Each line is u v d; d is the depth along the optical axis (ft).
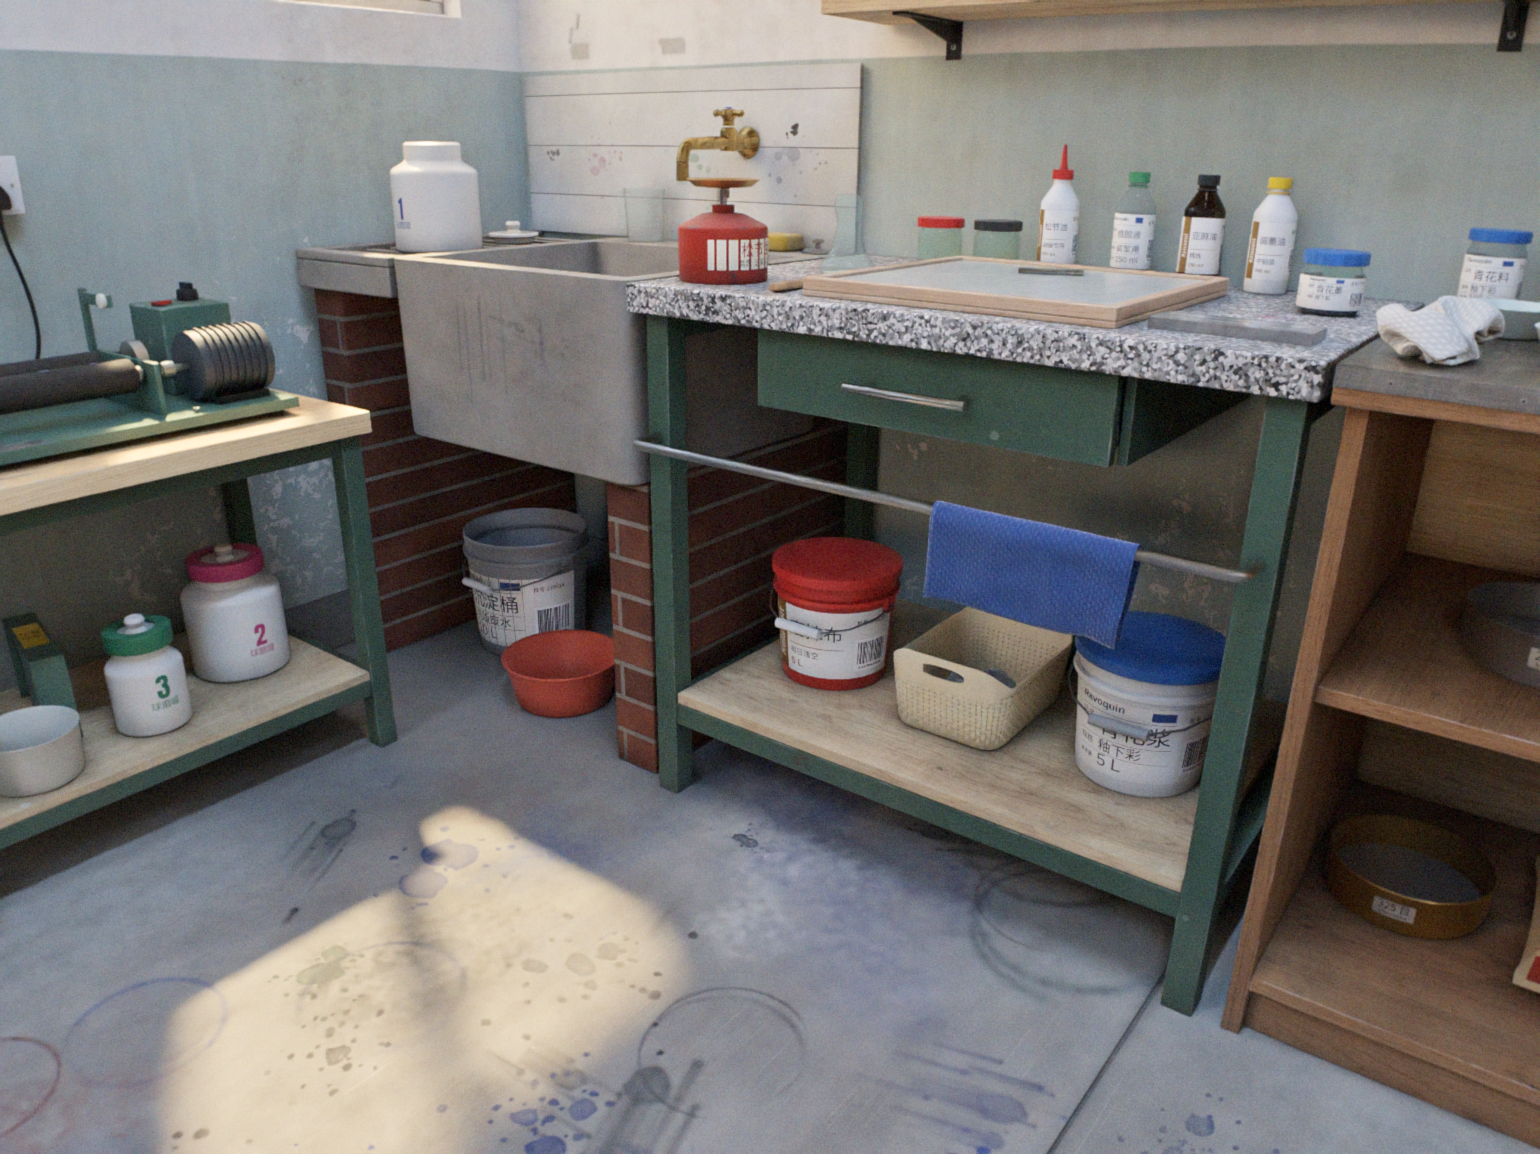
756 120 6.826
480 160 7.853
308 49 6.677
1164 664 4.777
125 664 5.503
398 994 4.639
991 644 6.099
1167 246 5.621
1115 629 4.016
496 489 8.182
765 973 4.797
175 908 5.127
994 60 5.877
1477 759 5.361
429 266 6.088
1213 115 5.313
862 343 4.609
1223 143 5.322
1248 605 3.935
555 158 7.918
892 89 6.273
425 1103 4.105
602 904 5.221
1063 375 4.126
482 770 6.321
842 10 5.610
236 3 6.273
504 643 7.633
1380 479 4.067
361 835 5.708
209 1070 4.223
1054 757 5.314
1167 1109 4.111
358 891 5.279
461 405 6.275
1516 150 4.625
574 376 5.653
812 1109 4.110
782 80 6.636
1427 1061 4.011
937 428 4.511
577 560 7.615
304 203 6.894
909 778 5.128
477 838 5.702
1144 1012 4.587
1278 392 3.595
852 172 6.533
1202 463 5.829
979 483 6.662
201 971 4.737
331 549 7.623
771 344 4.889
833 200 6.664
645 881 5.390
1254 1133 4.003
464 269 5.920
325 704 6.168
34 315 5.697
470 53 7.581
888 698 5.867
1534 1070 3.880
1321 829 5.104
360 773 6.270
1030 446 4.288
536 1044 4.394
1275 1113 4.088
